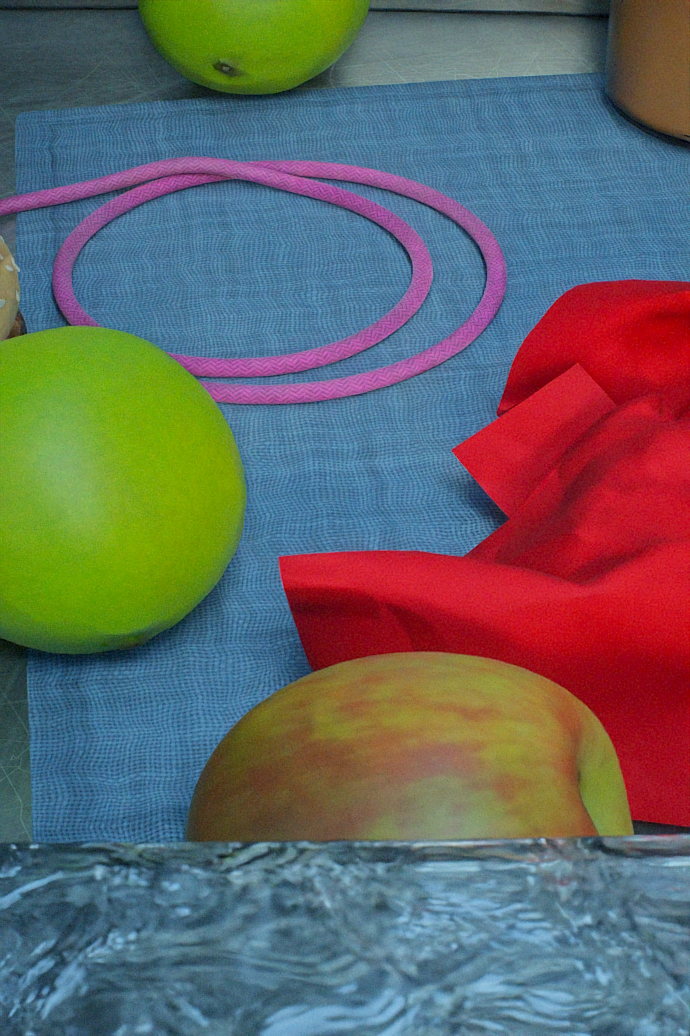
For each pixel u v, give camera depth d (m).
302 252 0.518
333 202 0.533
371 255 0.516
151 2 0.556
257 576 0.422
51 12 0.633
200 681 0.398
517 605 0.350
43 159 0.557
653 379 0.432
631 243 0.520
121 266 0.514
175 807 0.373
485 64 0.600
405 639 0.359
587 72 0.596
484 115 0.573
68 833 0.368
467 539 0.430
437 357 0.475
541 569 0.375
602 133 0.565
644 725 0.364
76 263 0.515
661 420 0.396
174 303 0.501
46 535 0.362
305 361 0.474
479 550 0.397
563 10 0.620
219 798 0.301
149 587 0.372
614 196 0.538
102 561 0.365
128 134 0.567
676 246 0.519
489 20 0.623
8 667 0.403
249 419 0.464
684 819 0.362
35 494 0.361
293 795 0.290
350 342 0.479
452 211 0.525
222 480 0.382
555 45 0.610
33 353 0.374
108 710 0.392
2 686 0.399
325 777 0.289
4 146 0.565
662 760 0.363
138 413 0.370
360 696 0.299
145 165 0.538
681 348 0.431
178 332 0.491
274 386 0.465
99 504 0.363
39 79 0.597
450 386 0.473
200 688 0.397
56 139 0.566
